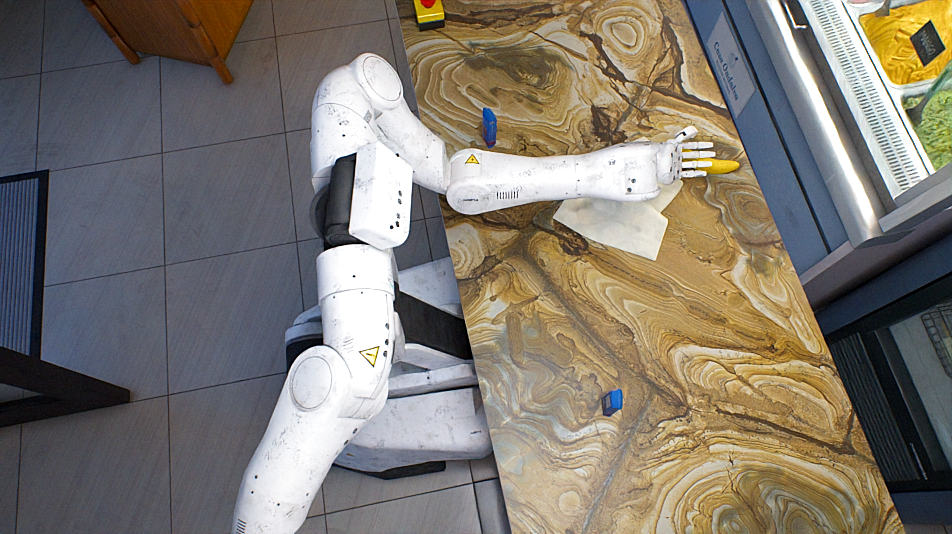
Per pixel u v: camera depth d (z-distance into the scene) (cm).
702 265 143.9
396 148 105.0
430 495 192.8
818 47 159.7
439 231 223.7
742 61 191.7
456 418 163.7
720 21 200.1
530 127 156.6
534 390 133.8
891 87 157.7
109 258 219.7
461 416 163.9
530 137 155.6
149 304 213.9
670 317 139.6
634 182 112.0
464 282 142.3
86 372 205.7
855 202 148.3
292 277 217.5
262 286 216.3
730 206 149.2
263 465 77.5
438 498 192.5
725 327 138.8
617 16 168.9
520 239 146.0
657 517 125.1
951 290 146.7
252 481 77.4
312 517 190.6
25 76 246.3
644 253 144.0
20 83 245.1
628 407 132.6
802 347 137.3
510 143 155.0
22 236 221.9
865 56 147.6
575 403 132.9
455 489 193.4
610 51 164.8
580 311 140.0
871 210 147.4
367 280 82.7
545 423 131.4
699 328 138.7
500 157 114.9
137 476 194.5
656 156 112.5
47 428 199.4
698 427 131.2
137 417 200.7
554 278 142.7
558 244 145.6
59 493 192.7
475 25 167.6
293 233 223.4
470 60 163.7
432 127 156.5
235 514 78.4
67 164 232.7
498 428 131.0
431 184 111.8
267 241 222.2
